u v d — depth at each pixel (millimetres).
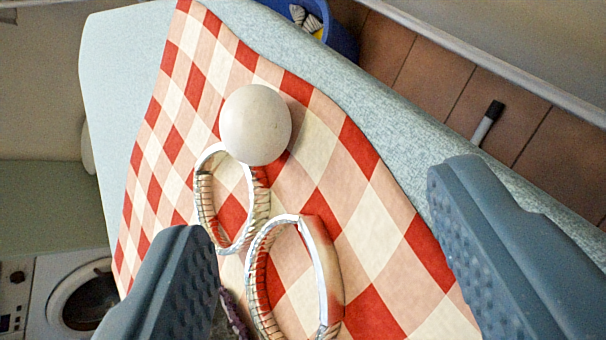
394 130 176
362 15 1217
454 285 154
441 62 1026
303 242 217
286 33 234
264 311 232
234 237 267
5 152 1726
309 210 214
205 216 277
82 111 1843
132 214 401
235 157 208
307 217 201
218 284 89
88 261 1630
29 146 1776
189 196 314
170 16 344
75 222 1621
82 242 1552
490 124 921
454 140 163
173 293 68
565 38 264
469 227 60
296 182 221
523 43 388
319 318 189
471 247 60
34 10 1523
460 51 830
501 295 51
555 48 321
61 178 1801
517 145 891
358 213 189
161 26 357
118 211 436
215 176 286
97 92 495
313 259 191
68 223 1600
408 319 169
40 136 1783
